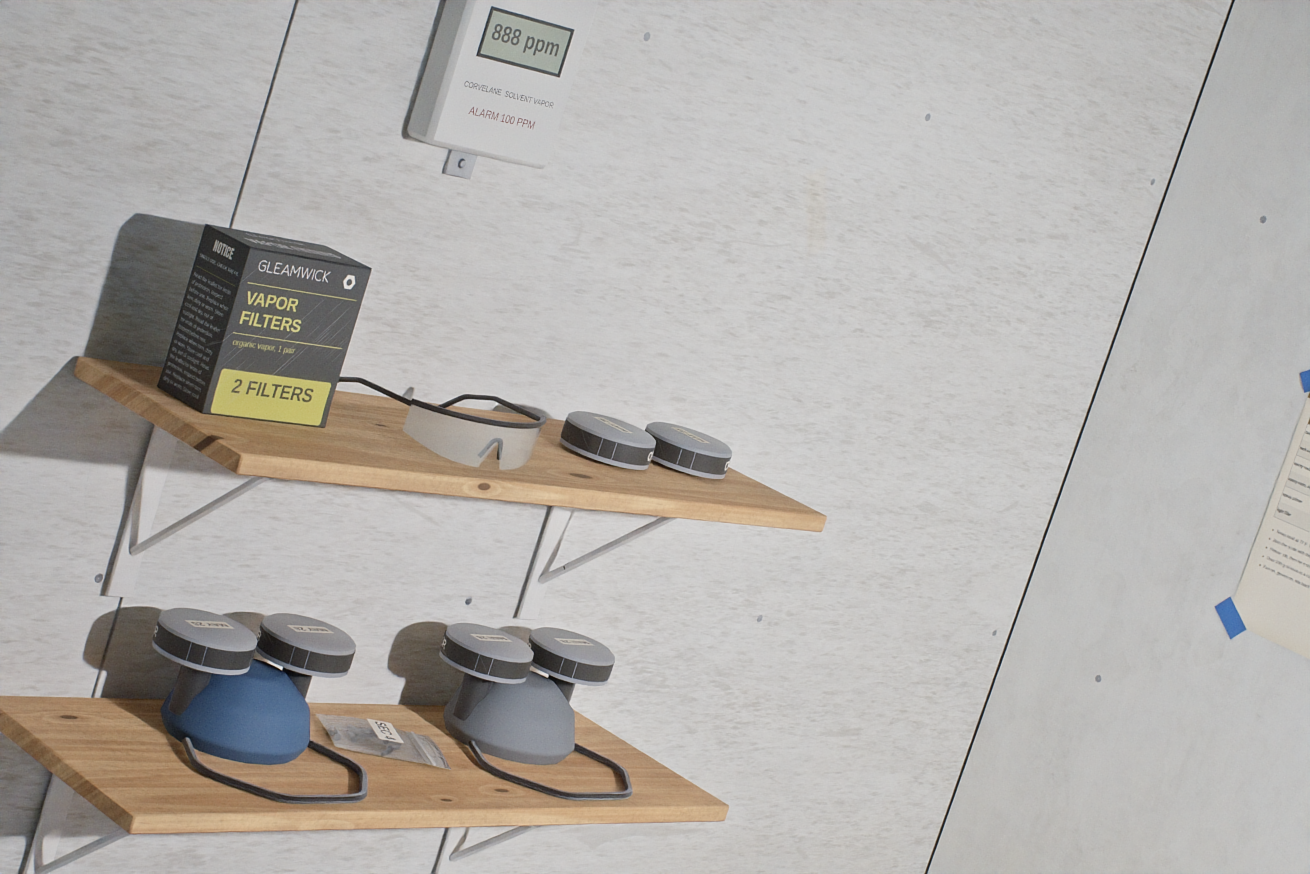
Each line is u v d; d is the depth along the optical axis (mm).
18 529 2119
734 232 2561
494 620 2518
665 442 2398
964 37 2692
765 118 2537
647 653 2682
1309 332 2881
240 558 2283
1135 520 3004
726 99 2493
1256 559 2898
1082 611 3040
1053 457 3043
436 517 2422
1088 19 2817
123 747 2127
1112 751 2998
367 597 2398
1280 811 2854
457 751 2382
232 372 2041
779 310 2642
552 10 2265
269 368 2064
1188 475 2964
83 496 2151
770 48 2509
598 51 2364
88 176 2053
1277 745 2863
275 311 2049
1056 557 3070
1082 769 3022
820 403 2733
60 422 2112
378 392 2325
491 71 2242
